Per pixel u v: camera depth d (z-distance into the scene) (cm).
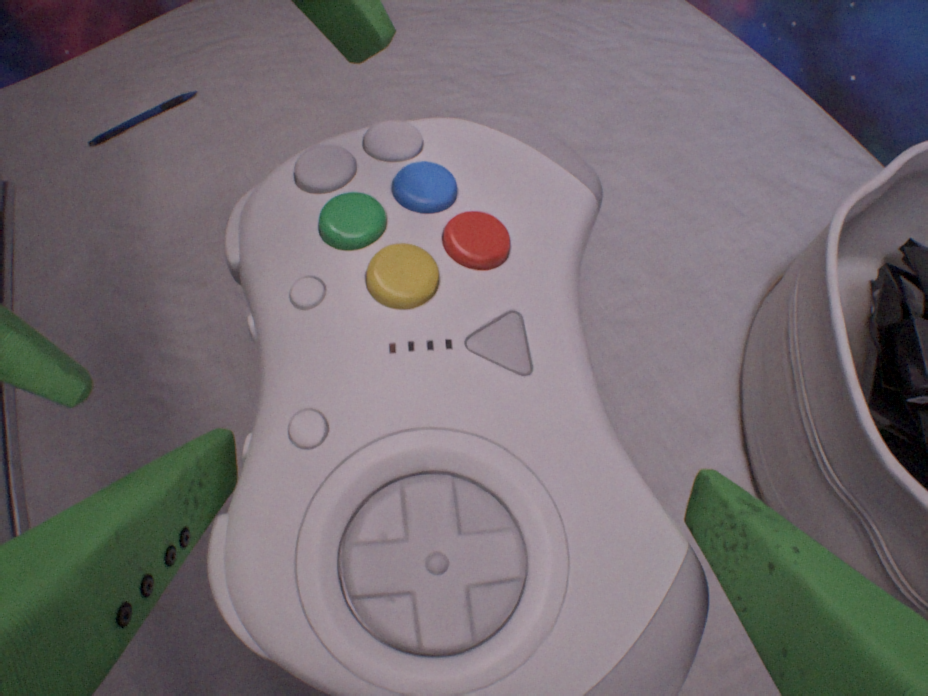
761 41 46.4
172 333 36.4
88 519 5.4
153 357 35.6
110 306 37.9
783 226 37.7
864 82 38.2
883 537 19.4
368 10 7.5
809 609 5.3
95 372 35.4
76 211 43.1
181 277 38.4
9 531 28.3
